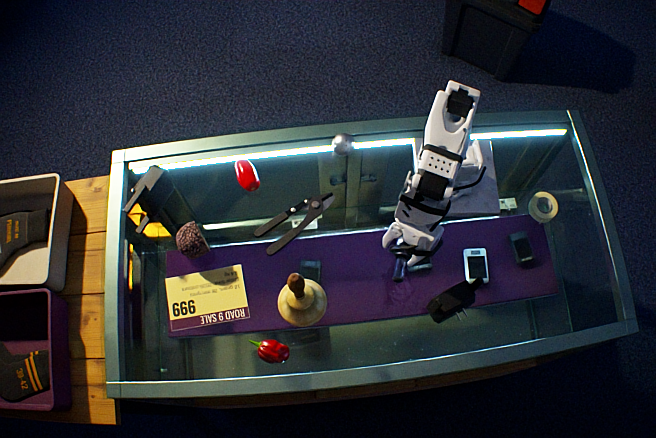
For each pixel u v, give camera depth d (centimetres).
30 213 110.7
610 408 167.1
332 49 227.1
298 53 226.3
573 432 164.5
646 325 178.7
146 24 236.4
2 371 96.7
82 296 106.0
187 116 214.4
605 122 214.1
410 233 71.5
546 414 167.8
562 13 240.0
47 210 111.2
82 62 228.7
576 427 165.2
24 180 106.8
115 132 212.2
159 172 87.3
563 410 168.0
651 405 166.2
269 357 79.5
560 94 219.2
